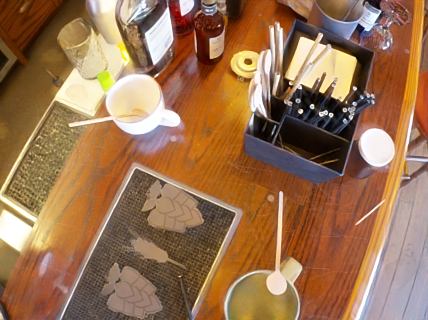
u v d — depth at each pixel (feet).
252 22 2.115
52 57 5.990
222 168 1.781
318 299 1.565
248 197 1.733
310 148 1.746
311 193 1.745
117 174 1.758
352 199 1.737
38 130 2.428
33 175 2.314
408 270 4.792
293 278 1.420
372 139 1.552
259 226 1.685
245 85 1.950
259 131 1.684
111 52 2.718
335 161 1.590
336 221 1.697
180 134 1.840
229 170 1.778
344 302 1.558
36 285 1.547
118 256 1.588
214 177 1.764
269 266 1.619
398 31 2.152
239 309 1.493
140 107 1.862
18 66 5.930
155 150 1.807
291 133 1.683
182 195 1.688
